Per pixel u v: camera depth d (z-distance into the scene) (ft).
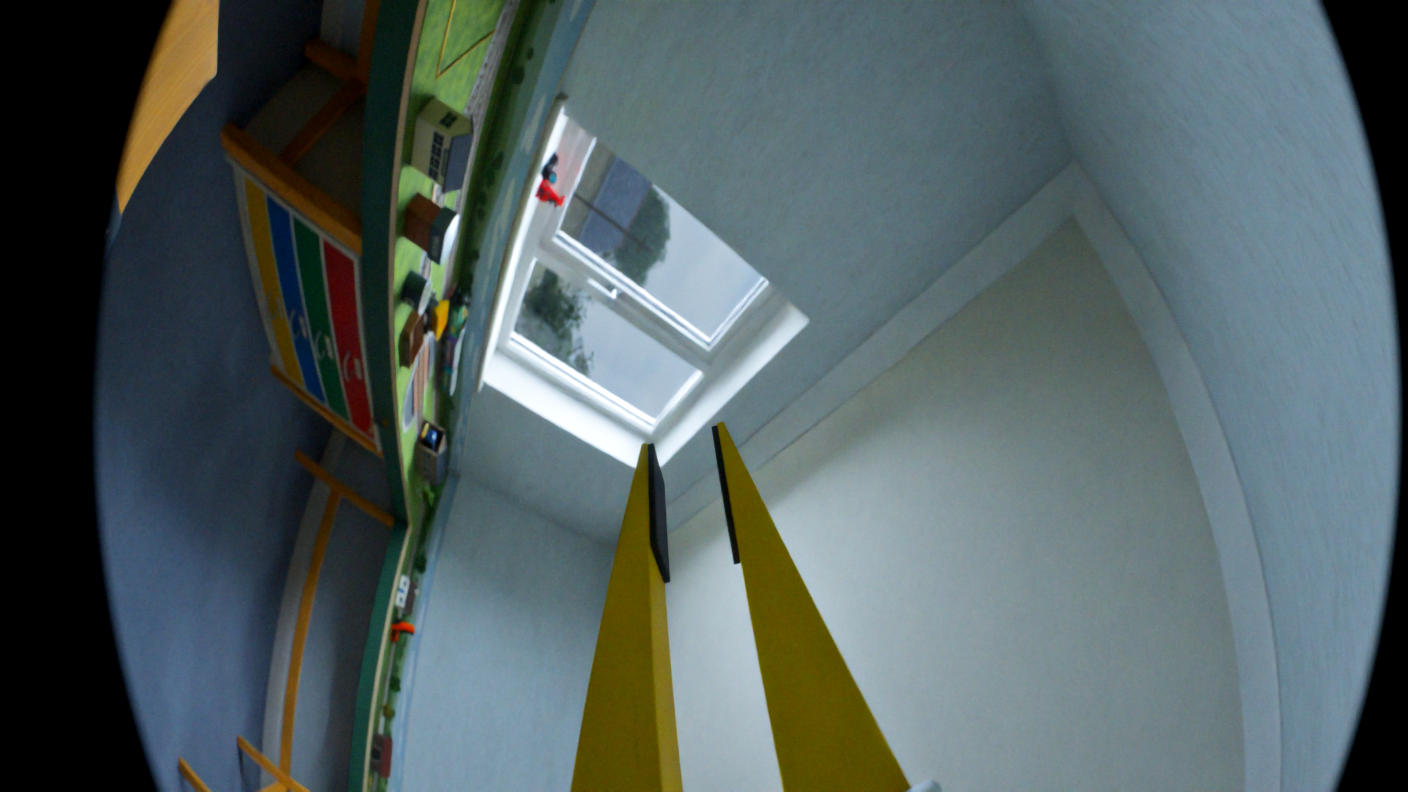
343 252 2.063
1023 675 2.535
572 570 8.892
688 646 6.415
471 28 1.703
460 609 6.759
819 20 2.666
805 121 3.268
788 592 0.298
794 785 0.209
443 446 4.728
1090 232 2.954
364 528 5.714
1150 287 2.206
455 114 1.786
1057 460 2.860
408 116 1.493
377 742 3.846
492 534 7.830
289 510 4.011
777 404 5.875
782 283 4.484
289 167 1.510
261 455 2.899
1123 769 1.558
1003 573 2.992
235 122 0.982
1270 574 0.832
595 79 2.977
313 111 1.857
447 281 3.671
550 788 6.571
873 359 5.006
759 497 0.360
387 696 4.928
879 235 4.002
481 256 4.032
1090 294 2.894
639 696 0.256
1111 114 1.707
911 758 3.037
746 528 0.341
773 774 4.172
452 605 6.663
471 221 3.710
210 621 1.384
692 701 5.843
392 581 4.916
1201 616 1.421
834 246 4.132
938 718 2.996
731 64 2.950
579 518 8.699
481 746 5.983
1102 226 2.775
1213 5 0.342
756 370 5.462
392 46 1.192
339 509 5.374
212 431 1.610
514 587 7.782
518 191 3.546
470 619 6.840
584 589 8.927
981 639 2.955
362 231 1.886
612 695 0.257
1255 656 0.860
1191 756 1.113
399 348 2.788
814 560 4.891
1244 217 0.675
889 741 3.278
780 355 5.229
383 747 3.884
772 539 0.331
